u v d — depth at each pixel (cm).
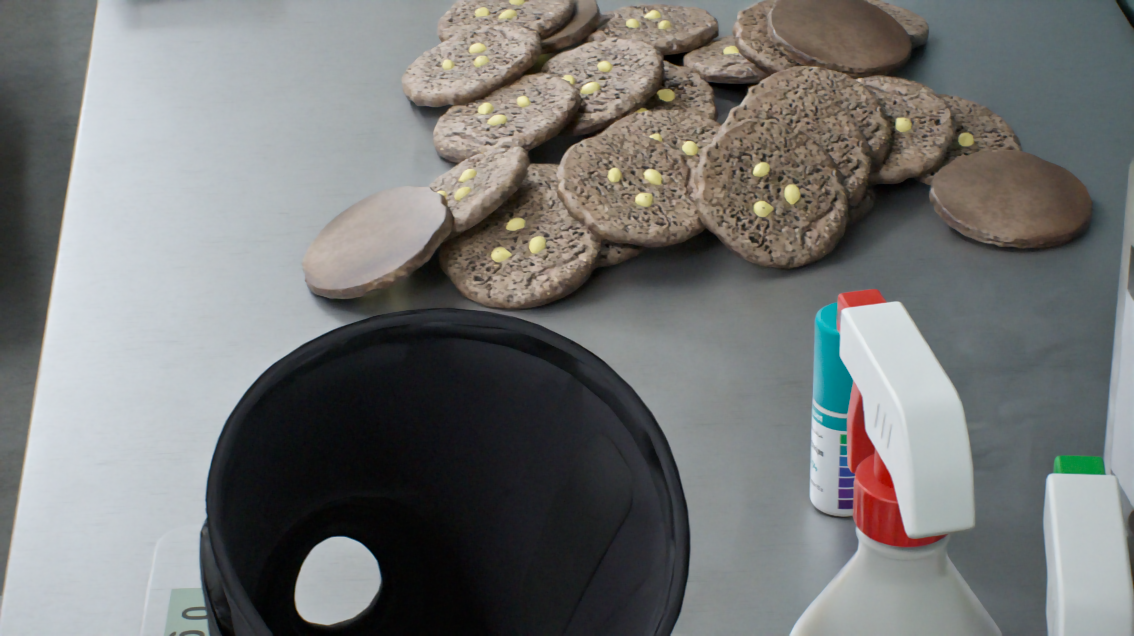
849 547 134.1
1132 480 126.0
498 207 159.8
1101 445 141.6
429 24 189.4
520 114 171.1
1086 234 161.3
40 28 413.9
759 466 140.5
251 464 95.8
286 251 161.5
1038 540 134.3
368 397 98.8
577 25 183.4
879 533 99.9
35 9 420.1
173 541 132.6
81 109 178.9
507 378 98.7
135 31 189.4
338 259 157.3
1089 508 90.1
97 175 170.5
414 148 172.9
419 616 109.7
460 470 103.3
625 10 188.3
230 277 158.9
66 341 152.9
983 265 158.3
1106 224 162.3
